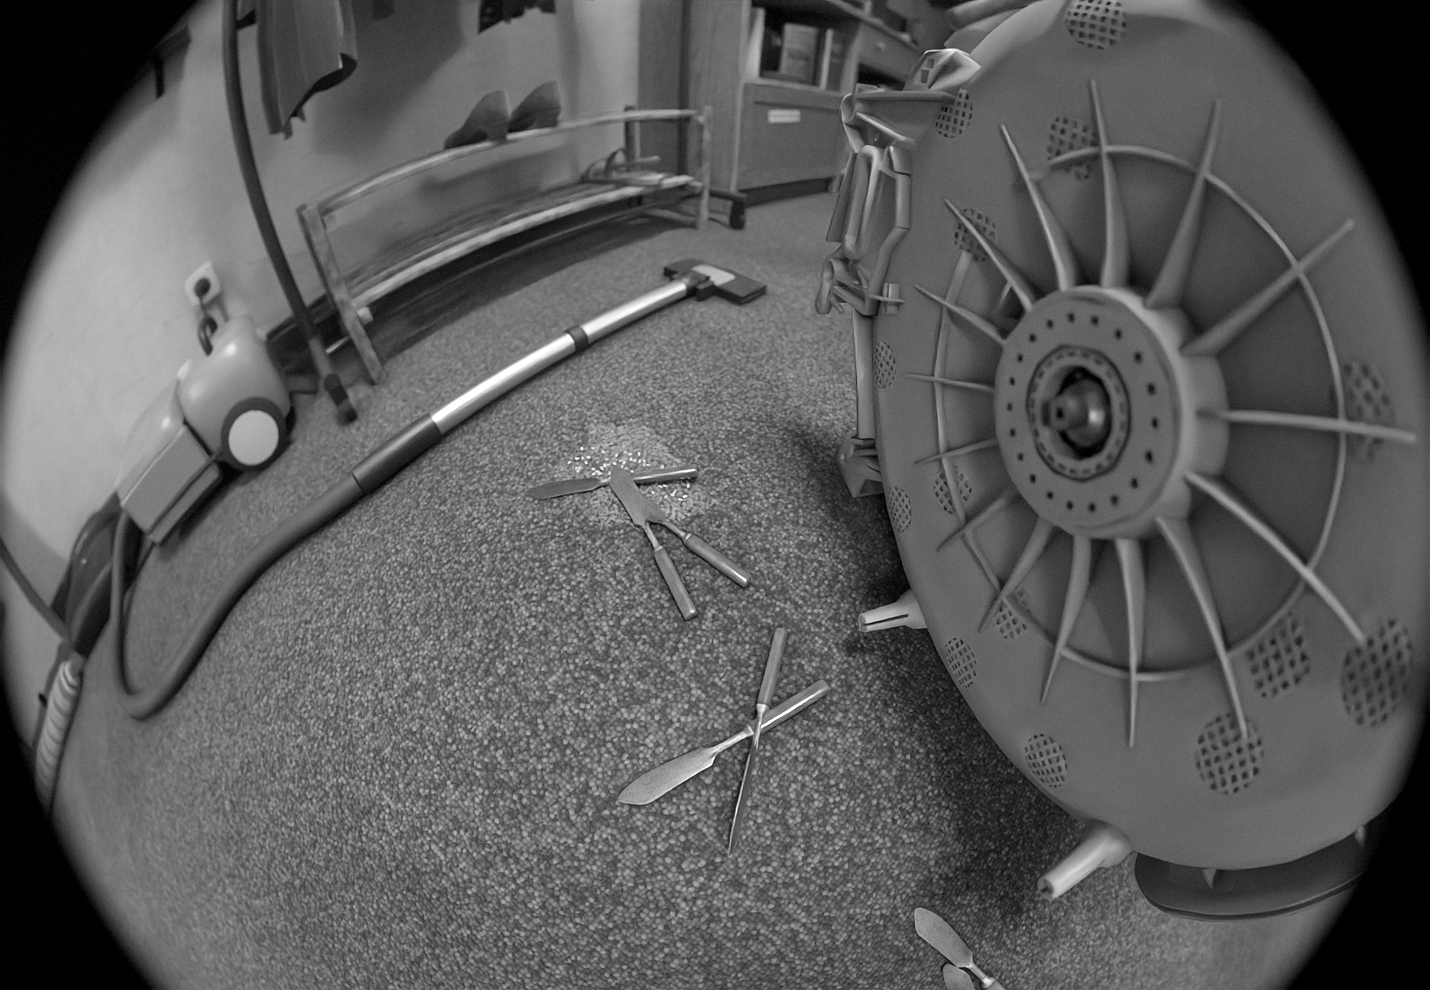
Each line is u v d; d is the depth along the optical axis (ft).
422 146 1.950
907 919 0.745
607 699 1.076
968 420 0.799
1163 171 0.232
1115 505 0.425
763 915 0.771
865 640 1.205
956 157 0.565
